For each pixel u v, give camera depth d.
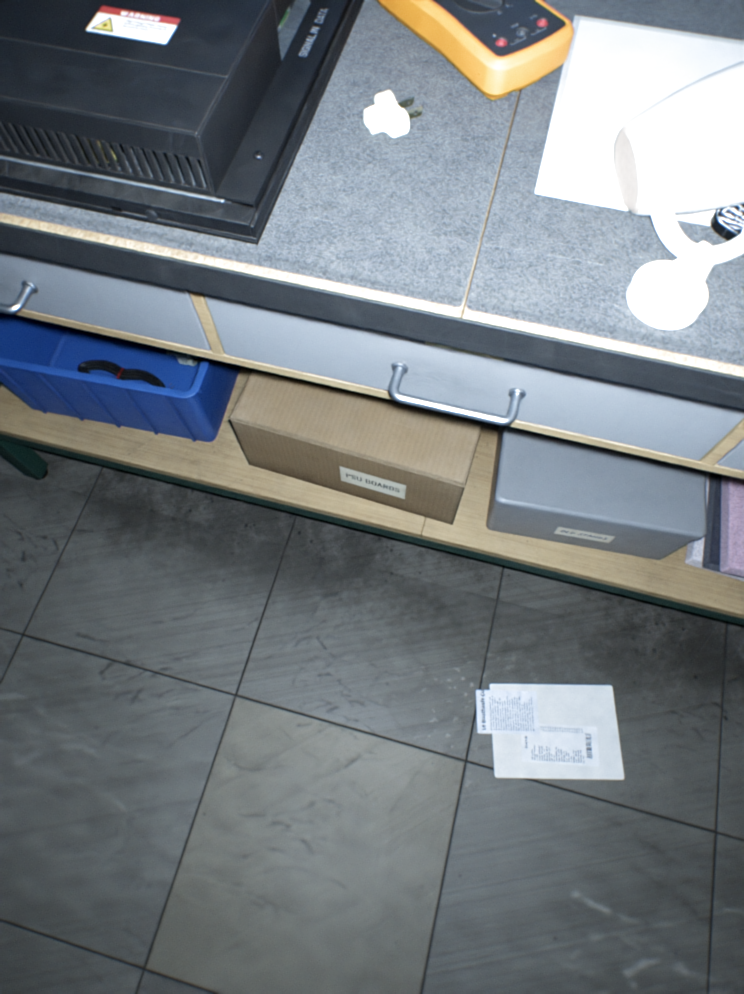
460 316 0.447
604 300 0.436
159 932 0.971
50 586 1.184
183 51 0.439
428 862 1.005
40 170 0.464
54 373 0.906
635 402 0.554
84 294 0.628
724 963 0.951
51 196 0.468
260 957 0.958
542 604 1.164
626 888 0.989
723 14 0.556
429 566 1.194
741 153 0.397
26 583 1.187
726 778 1.049
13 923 0.979
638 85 0.516
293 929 0.972
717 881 0.992
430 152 0.493
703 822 1.023
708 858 1.004
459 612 1.159
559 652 1.130
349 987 0.943
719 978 0.943
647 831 1.020
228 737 1.080
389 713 1.092
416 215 0.468
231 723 1.089
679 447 0.597
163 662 1.128
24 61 0.436
